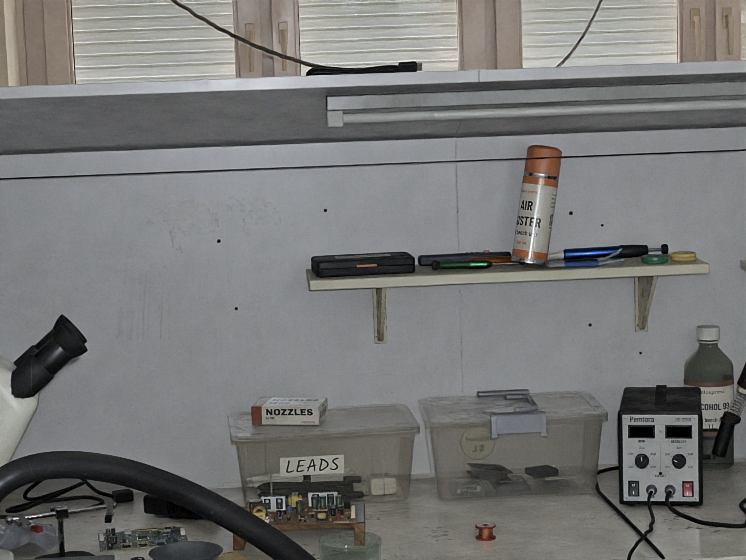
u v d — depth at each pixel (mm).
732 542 2671
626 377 3153
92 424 3097
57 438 3096
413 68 2802
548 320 3130
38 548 2763
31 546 2775
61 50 5889
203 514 1616
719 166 3117
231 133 2987
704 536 2707
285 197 3071
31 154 3032
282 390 3113
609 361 3147
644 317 3104
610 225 3117
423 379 3128
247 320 3093
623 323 3140
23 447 3094
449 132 3060
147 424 3104
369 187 3079
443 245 3101
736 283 3145
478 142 3082
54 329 2145
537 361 3138
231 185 3062
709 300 3146
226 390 3106
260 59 5937
